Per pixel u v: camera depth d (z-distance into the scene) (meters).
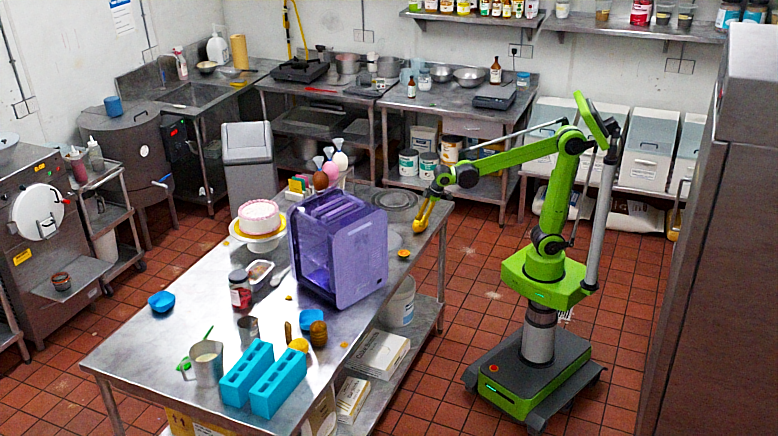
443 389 3.645
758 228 2.280
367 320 2.771
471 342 3.964
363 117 5.660
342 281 2.758
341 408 3.154
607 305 4.218
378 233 2.811
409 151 5.300
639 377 3.674
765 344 2.471
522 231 5.000
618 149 4.625
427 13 4.946
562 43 4.882
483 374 3.414
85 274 3.924
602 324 4.063
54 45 4.461
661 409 2.807
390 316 3.691
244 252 3.243
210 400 2.414
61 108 4.609
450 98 4.927
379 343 3.522
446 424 3.434
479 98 4.731
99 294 4.304
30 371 3.874
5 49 4.145
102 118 4.573
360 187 3.778
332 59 5.728
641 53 4.692
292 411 2.356
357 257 2.771
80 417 3.558
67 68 4.591
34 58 4.342
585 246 4.799
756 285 2.378
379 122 5.556
